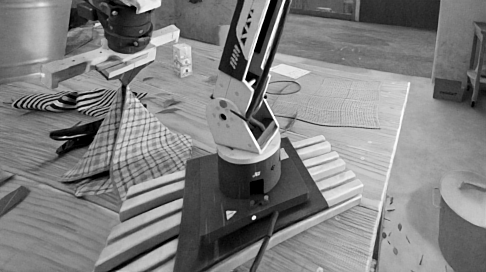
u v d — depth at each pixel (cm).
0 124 55.5
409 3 626.0
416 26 625.8
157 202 35.0
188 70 83.9
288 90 80.7
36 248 33.4
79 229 34.8
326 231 35.3
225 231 29.7
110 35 36.5
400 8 633.7
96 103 61.5
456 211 100.0
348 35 521.3
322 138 52.0
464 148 184.3
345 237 34.6
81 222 35.6
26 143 49.9
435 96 267.0
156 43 45.3
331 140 57.4
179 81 79.2
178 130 55.2
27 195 39.9
